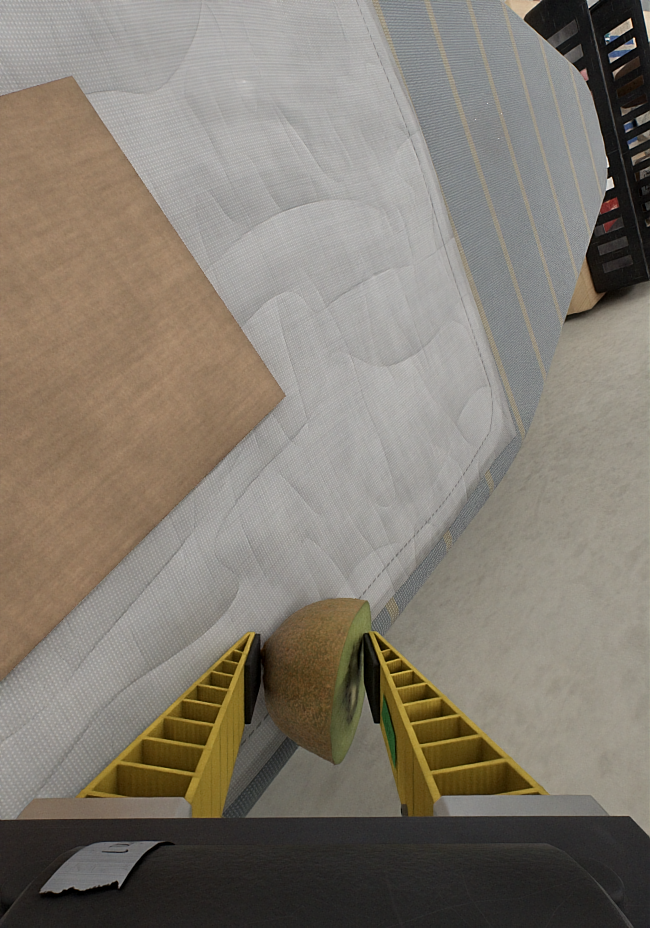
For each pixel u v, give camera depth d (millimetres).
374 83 267
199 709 128
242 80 210
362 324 249
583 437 393
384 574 247
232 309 199
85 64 167
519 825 65
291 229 222
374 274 258
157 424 171
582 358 553
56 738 148
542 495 346
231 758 132
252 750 191
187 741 118
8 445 141
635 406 400
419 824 66
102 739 156
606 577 253
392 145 274
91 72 168
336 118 247
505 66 375
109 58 172
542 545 298
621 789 167
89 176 161
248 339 198
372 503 245
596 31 722
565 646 227
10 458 142
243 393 195
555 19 561
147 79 181
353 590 232
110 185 166
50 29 160
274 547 205
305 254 227
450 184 314
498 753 103
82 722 153
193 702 129
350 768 221
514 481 381
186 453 178
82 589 152
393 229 271
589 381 487
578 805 82
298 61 232
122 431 163
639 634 216
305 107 233
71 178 157
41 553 145
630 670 203
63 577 149
